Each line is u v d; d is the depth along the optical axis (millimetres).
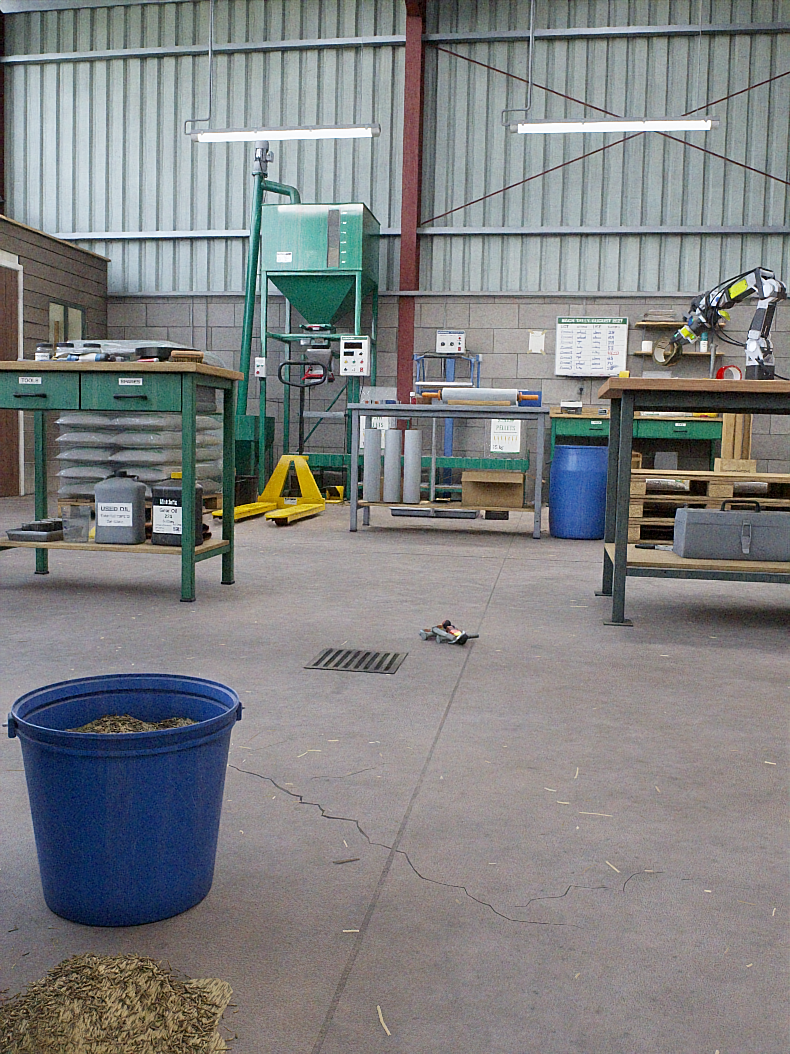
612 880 1379
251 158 10275
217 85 10265
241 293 10059
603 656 2828
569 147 9753
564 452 6147
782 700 2379
